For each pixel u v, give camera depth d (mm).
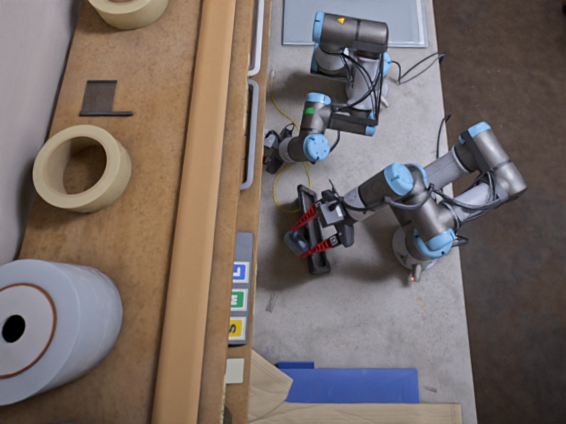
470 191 1031
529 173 2332
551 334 2046
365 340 1218
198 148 663
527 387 1962
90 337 496
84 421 540
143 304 590
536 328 2053
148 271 606
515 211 2254
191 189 640
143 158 665
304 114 1164
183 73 720
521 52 2608
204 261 604
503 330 2045
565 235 2217
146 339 575
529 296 2104
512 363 1996
